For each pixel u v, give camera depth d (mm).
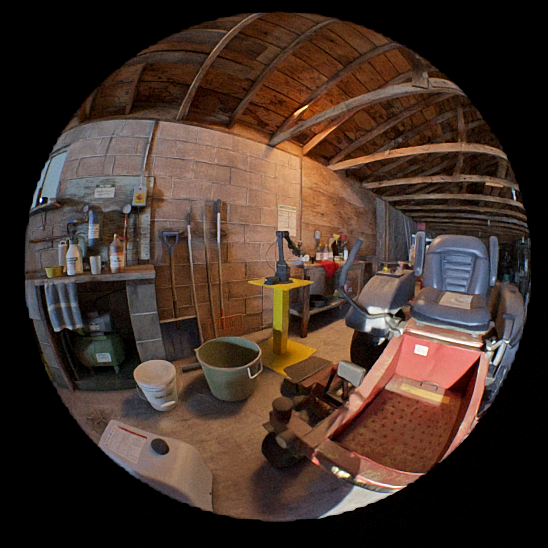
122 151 1143
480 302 631
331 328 2376
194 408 970
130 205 1243
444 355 639
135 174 1271
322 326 2450
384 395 694
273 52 1022
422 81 636
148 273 1026
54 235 818
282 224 2350
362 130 2274
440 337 695
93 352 861
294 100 1722
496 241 694
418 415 501
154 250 1490
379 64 1055
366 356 1228
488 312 531
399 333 790
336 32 688
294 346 1907
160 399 850
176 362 1468
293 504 331
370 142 2549
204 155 1655
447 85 439
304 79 1408
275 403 581
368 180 3600
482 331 516
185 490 218
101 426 475
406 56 719
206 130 1610
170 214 1546
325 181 2721
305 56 1090
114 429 344
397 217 5113
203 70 806
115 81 610
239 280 2058
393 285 1129
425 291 955
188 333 1617
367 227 3668
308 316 2131
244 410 1020
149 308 1072
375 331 1056
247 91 1485
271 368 1515
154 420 766
